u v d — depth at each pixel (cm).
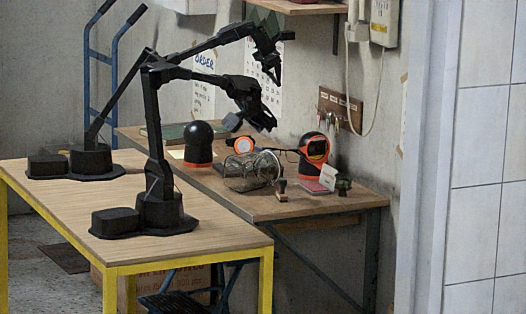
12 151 599.5
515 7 242.5
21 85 594.0
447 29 237.5
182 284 494.3
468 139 244.7
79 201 366.0
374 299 394.1
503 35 242.7
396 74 373.8
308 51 420.3
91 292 511.6
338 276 414.6
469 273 252.5
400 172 376.2
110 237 333.5
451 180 245.4
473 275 253.1
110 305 320.4
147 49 389.3
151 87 333.9
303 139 398.5
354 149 398.9
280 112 441.5
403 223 256.2
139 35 554.8
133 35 561.2
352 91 397.1
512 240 255.6
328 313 422.7
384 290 389.8
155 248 328.3
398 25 370.3
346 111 399.0
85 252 332.0
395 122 376.4
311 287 431.9
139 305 488.8
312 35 417.0
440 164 244.0
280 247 450.2
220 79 347.3
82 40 602.5
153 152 341.4
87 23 545.8
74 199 367.7
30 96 597.2
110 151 393.3
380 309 392.9
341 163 406.9
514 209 253.9
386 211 385.0
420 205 250.2
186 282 494.9
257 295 470.2
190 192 378.1
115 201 367.0
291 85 432.9
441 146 243.2
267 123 362.5
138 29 555.3
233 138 436.1
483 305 256.0
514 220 254.6
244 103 359.6
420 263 251.9
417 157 247.6
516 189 253.0
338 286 388.4
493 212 251.7
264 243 336.7
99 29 599.8
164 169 339.8
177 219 343.2
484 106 244.6
